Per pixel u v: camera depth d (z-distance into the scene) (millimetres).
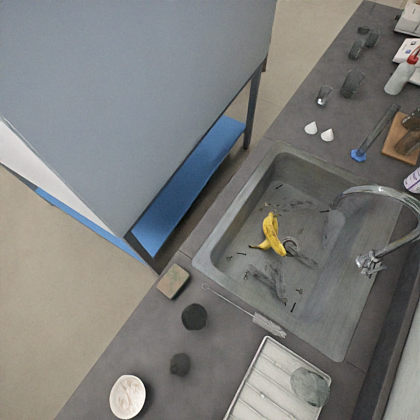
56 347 1538
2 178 2111
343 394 688
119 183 816
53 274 1738
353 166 1016
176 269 823
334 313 777
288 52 2733
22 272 1751
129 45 602
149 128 820
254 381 704
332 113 1147
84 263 1767
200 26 803
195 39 812
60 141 560
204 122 1153
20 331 1584
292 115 1148
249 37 1149
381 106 1157
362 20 1460
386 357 664
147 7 596
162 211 1667
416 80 1193
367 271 754
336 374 709
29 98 464
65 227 1894
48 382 1459
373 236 882
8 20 387
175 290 793
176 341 758
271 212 1123
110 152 714
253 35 1176
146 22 614
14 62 419
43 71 463
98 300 1653
